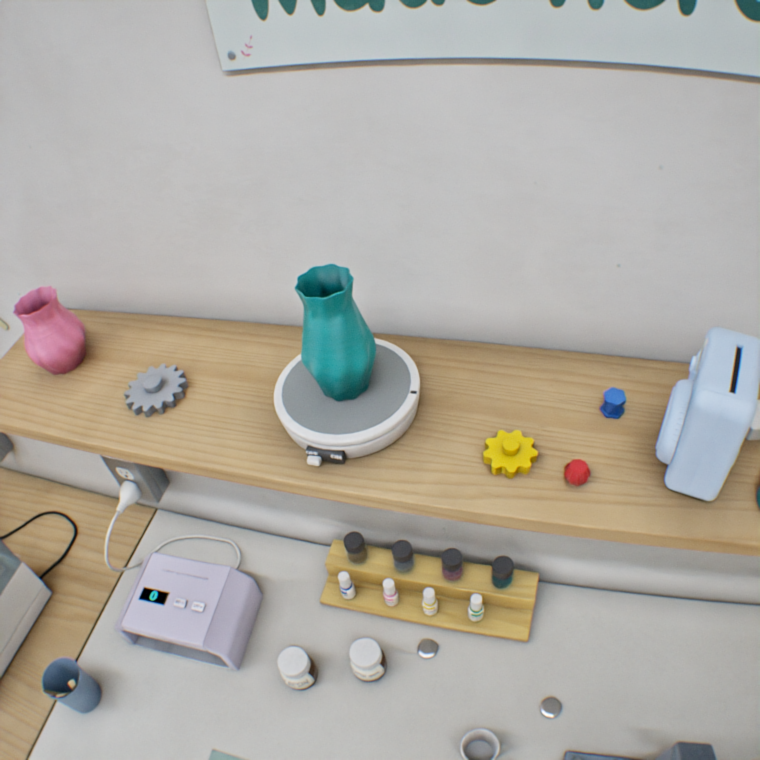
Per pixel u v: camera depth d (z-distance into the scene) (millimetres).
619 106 450
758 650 813
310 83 513
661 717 777
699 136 444
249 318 740
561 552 905
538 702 830
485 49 446
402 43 460
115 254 727
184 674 929
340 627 964
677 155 462
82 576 1083
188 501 1128
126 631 950
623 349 616
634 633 880
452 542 966
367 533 1018
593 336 616
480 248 584
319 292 544
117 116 586
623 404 573
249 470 578
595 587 953
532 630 914
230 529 1128
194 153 596
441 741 810
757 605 875
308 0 453
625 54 414
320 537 1074
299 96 524
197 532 1131
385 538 1013
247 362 688
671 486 483
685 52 398
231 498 1068
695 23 380
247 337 720
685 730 755
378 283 649
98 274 762
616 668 845
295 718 861
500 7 419
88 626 1006
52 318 677
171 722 870
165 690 910
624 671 839
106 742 849
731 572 830
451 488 534
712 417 417
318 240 632
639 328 592
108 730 864
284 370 623
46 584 1076
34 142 636
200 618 904
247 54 500
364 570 980
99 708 892
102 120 594
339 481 556
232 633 910
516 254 577
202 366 694
